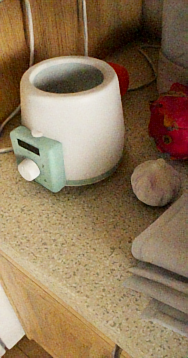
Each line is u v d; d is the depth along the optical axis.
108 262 0.317
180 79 0.366
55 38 0.450
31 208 0.380
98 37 0.514
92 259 0.324
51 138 0.327
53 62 0.340
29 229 0.363
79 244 0.337
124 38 0.567
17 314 0.960
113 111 0.306
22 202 0.389
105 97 0.288
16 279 0.627
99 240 0.334
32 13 0.393
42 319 0.714
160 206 0.329
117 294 0.296
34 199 0.387
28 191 0.397
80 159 0.336
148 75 0.497
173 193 0.313
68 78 0.357
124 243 0.325
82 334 0.526
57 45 0.462
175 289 0.240
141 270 0.273
